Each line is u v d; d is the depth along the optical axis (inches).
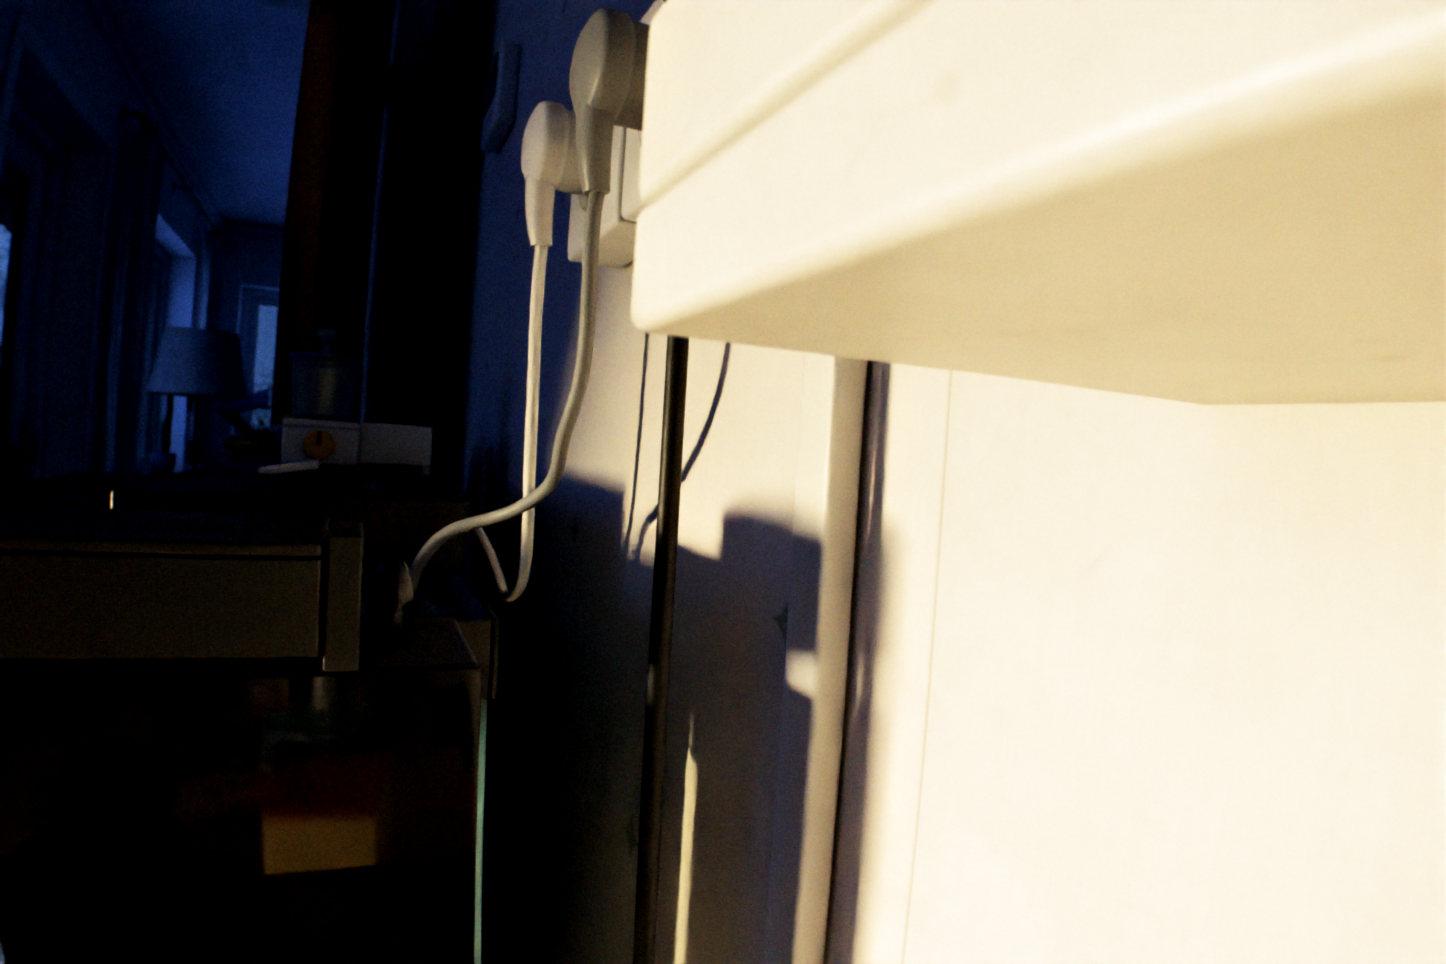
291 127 137.99
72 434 105.73
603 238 14.21
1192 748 5.04
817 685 8.43
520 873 23.38
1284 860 4.39
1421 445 3.89
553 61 24.64
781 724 9.00
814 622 8.47
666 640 7.87
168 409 165.19
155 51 106.93
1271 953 4.37
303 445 24.14
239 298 207.85
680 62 3.00
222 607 7.49
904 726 7.77
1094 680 5.80
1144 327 2.57
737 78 2.52
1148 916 5.19
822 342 3.40
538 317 14.31
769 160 2.30
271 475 18.58
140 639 7.19
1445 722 3.67
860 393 8.48
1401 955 3.67
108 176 105.98
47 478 23.89
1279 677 4.55
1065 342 2.99
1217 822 4.82
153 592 7.23
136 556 7.16
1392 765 3.90
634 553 15.27
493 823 27.64
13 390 97.45
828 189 2.00
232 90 121.63
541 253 14.26
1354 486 4.22
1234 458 4.91
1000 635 6.69
